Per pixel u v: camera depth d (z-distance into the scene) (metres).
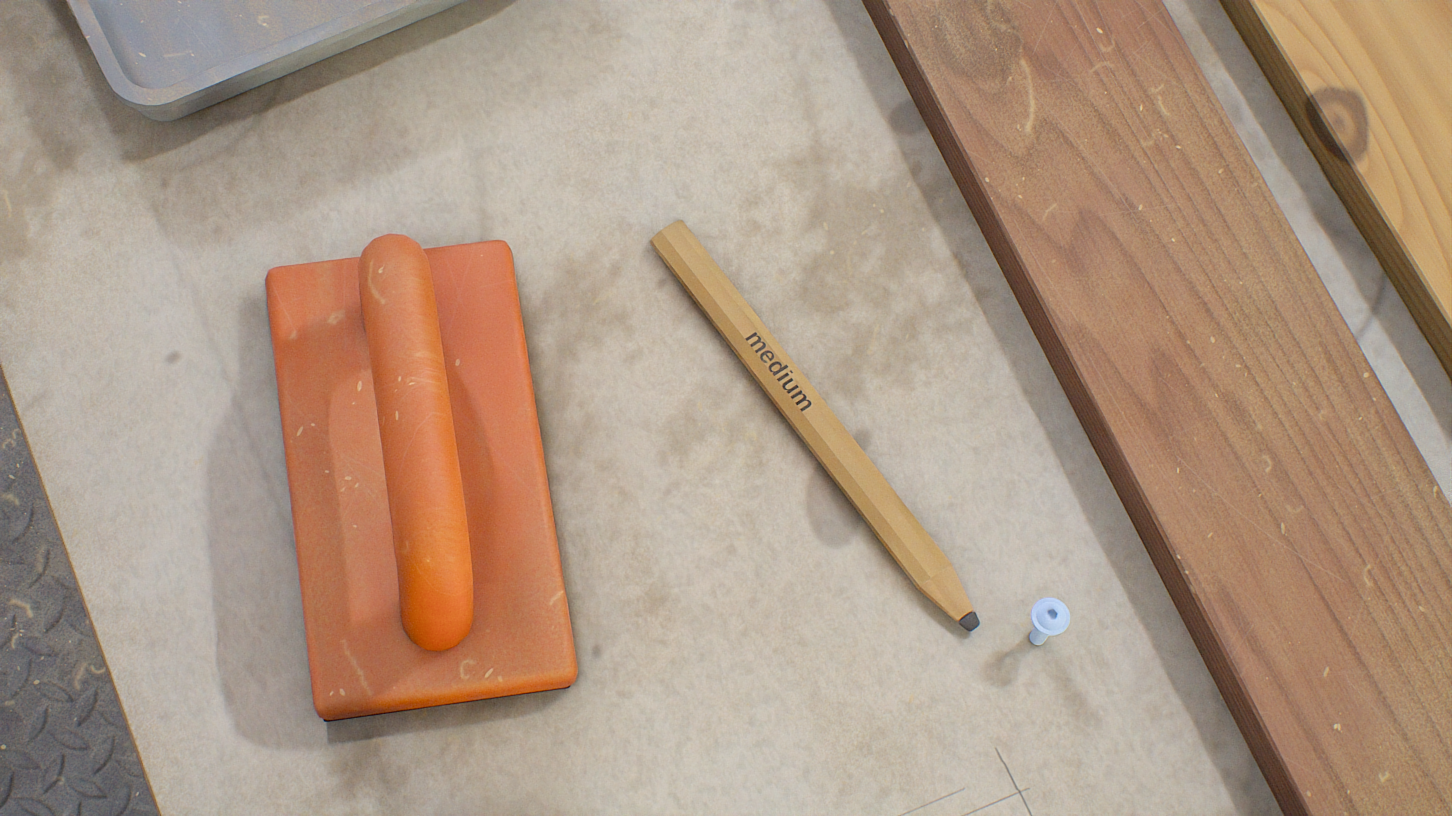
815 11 0.888
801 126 0.869
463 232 0.847
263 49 0.838
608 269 0.843
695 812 0.770
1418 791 0.762
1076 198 0.840
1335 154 0.857
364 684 0.764
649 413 0.823
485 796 0.769
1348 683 0.775
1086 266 0.830
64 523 0.799
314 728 0.775
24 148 0.853
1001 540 0.810
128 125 0.858
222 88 0.847
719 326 0.830
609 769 0.774
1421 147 0.853
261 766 0.770
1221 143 0.851
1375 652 0.779
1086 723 0.786
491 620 0.774
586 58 0.876
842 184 0.860
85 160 0.852
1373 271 0.855
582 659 0.788
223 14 0.875
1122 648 0.796
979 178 0.842
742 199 0.856
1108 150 0.848
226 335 0.828
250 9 0.876
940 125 0.857
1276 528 0.795
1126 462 0.802
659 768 0.775
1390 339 0.844
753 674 0.788
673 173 0.859
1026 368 0.835
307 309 0.814
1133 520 0.811
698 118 0.868
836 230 0.853
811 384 0.829
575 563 0.801
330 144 0.858
